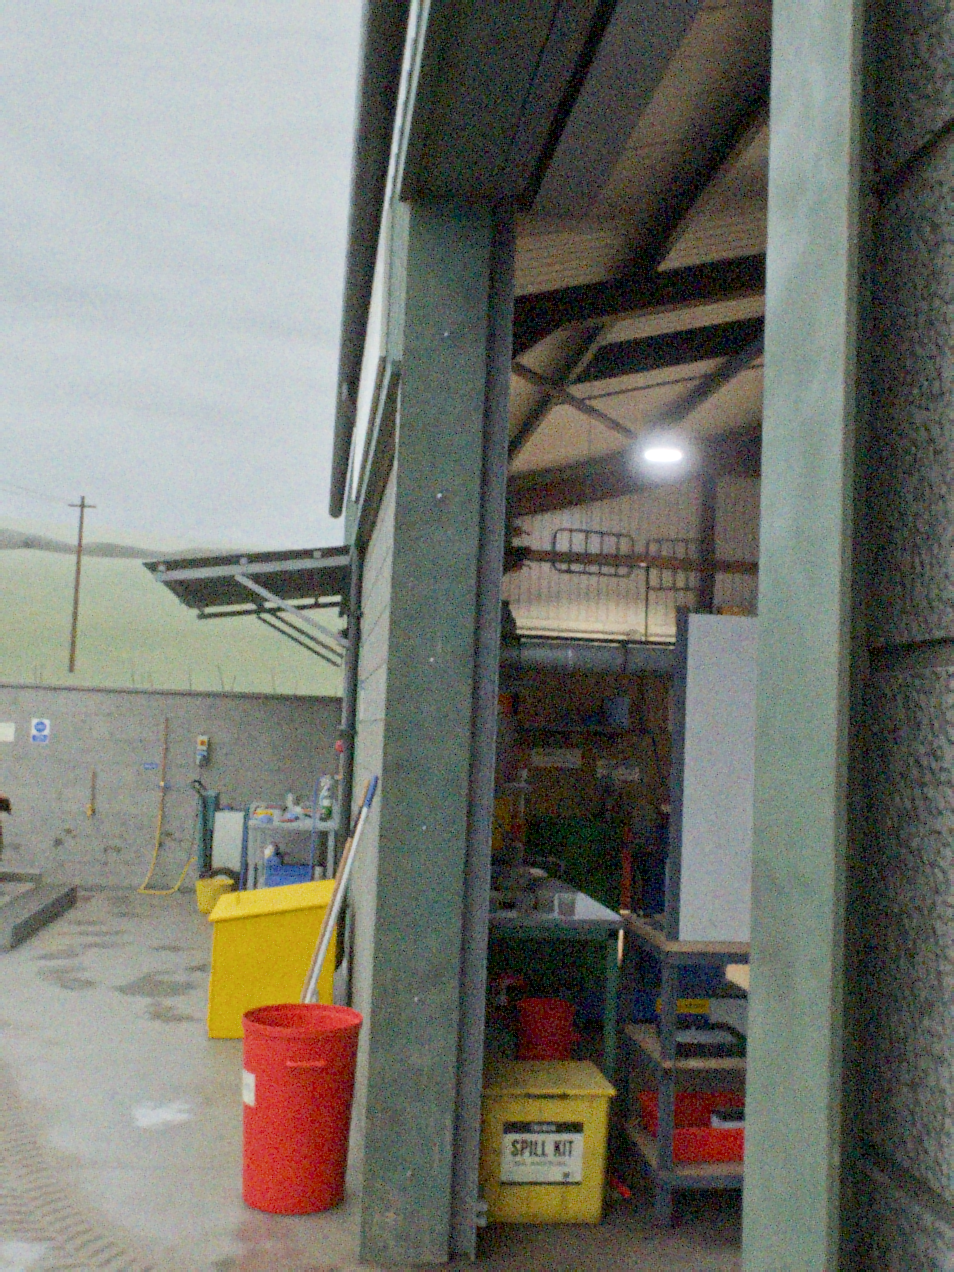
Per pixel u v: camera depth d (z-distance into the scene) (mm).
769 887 569
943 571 530
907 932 546
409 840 3743
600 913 4633
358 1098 5157
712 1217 4112
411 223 3875
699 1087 5664
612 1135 4441
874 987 575
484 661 3876
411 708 3771
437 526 3819
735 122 5109
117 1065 5619
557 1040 4661
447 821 3761
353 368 7243
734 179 5744
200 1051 5920
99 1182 4191
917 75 578
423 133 3481
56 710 11616
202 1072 5565
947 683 522
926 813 534
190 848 11684
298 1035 3988
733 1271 3696
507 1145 3991
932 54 564
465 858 3769
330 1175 4040
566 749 7545
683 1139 4131
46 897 9637
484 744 3858
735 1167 4098
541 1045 4712
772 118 618
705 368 9592
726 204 6052
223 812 10961
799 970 529
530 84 3291
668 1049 4065
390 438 4830
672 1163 4111
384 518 5523
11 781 11522
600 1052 6223
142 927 9403
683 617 4132
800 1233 514
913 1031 537
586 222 5876
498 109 3363
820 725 521
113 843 11599
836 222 531
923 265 562
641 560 12713
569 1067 4286
